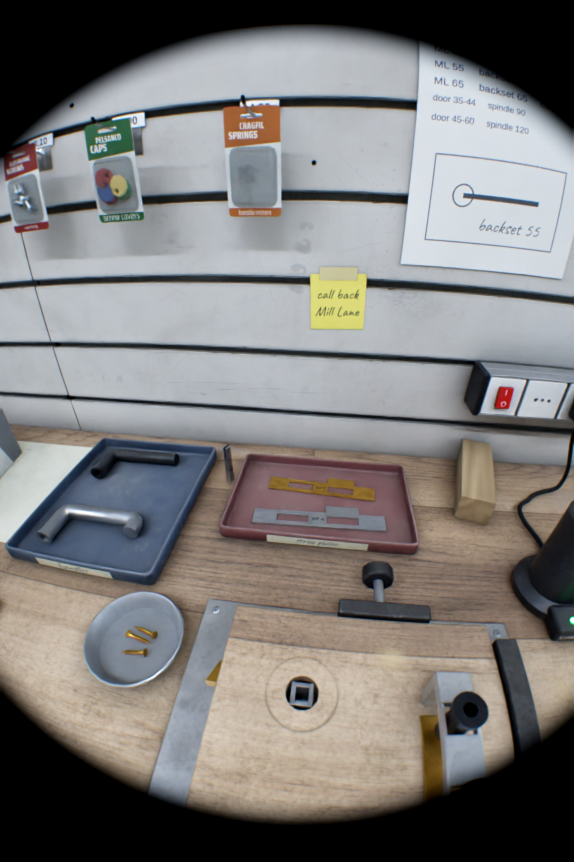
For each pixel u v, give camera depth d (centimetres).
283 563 39.6
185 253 44.4
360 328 47.2
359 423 55.4
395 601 35.6
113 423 61.0
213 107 35.9
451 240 40.0
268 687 24.2
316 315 46.9
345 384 52.0
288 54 31.4
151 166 39.0
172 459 52.3
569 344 44.8
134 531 40.7
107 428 61.8
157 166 39.0
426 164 36.0
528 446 54.1
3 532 41.3
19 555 37.3
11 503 45.7
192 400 56.5
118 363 54.3
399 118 34.0
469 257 40.7
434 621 32.5
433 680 21.5
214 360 52.3
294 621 28.7
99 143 33.6
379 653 26.4
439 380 50.0
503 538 42.4
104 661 29.1
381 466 52.1
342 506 46.7
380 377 50.8
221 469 53.5
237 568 38.9
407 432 55.3
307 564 39.5
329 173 37.9
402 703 23.2
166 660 29.7
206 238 43.2
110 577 36.5
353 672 25.2
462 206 37.9
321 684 24.5
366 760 20.1
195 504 47.2
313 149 36.7
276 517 44.6
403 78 31.7
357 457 56.5
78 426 62.4
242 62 32.2
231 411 56.9
